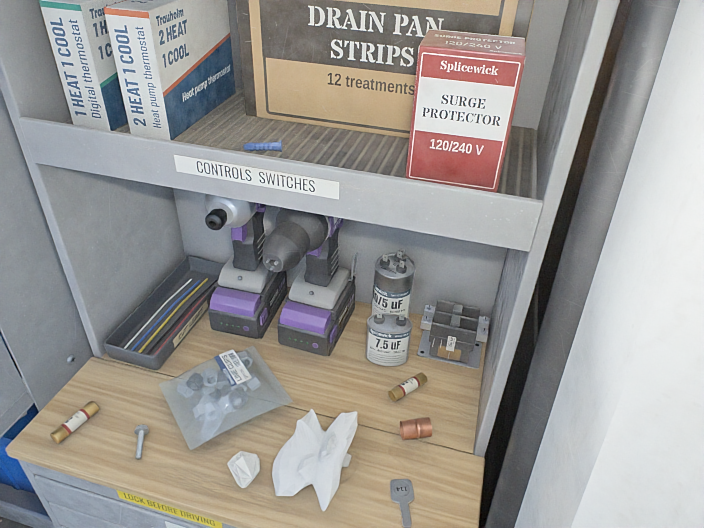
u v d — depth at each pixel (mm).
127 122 542
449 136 432
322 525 513
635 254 230
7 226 601
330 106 541
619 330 236
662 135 219
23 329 652
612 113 246
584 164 501
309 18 498
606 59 494
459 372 679
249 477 532
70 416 603
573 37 413
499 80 399
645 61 231
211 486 541
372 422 612
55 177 548
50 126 486
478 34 433
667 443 218
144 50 462
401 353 671
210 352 690
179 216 786
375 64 506
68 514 629
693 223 193
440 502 537
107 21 455
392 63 501
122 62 474
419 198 425
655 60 229
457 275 711
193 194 756
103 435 584
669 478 221
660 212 213
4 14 459
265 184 457
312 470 530
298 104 549
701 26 200
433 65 404
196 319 725
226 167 458
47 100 520
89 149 489
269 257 533
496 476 688
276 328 731
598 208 261
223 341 707
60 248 581
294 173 443
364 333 730
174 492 534
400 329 650
